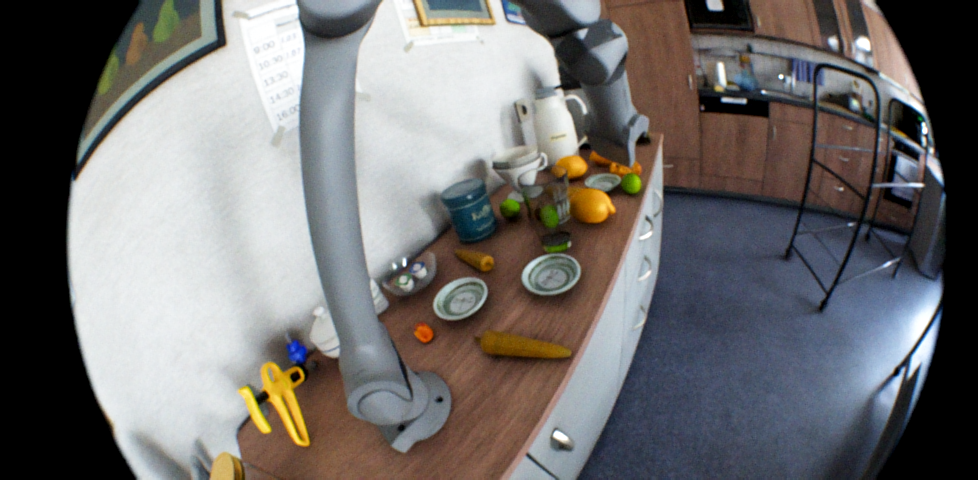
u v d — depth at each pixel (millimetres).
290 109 357
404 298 512
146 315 140
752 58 1319
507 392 299
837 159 911
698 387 865
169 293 195
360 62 445
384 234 578
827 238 1054
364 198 525
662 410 855
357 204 191
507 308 421
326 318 383
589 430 579
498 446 242
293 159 386
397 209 597
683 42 1326
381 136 532
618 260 439
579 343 331
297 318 422
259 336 353
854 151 737
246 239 331
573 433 435
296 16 292
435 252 630
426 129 626
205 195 254
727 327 1026
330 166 158
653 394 929
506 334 345
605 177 692
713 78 1458
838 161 910
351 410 196
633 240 557
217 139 253
